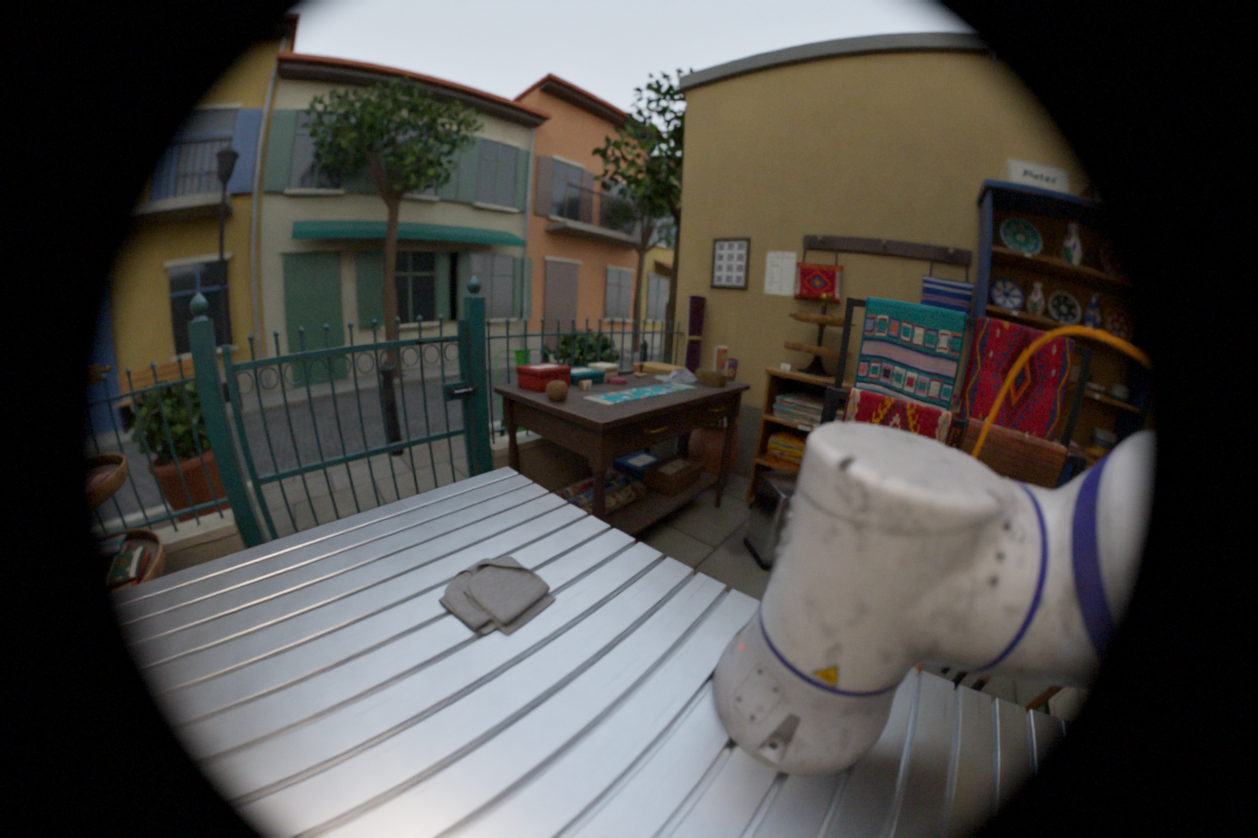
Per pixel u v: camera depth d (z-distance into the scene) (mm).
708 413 1749
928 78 1045
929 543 154
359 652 311
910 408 723
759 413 2457
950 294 1377
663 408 1374
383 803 175
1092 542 92
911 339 775
